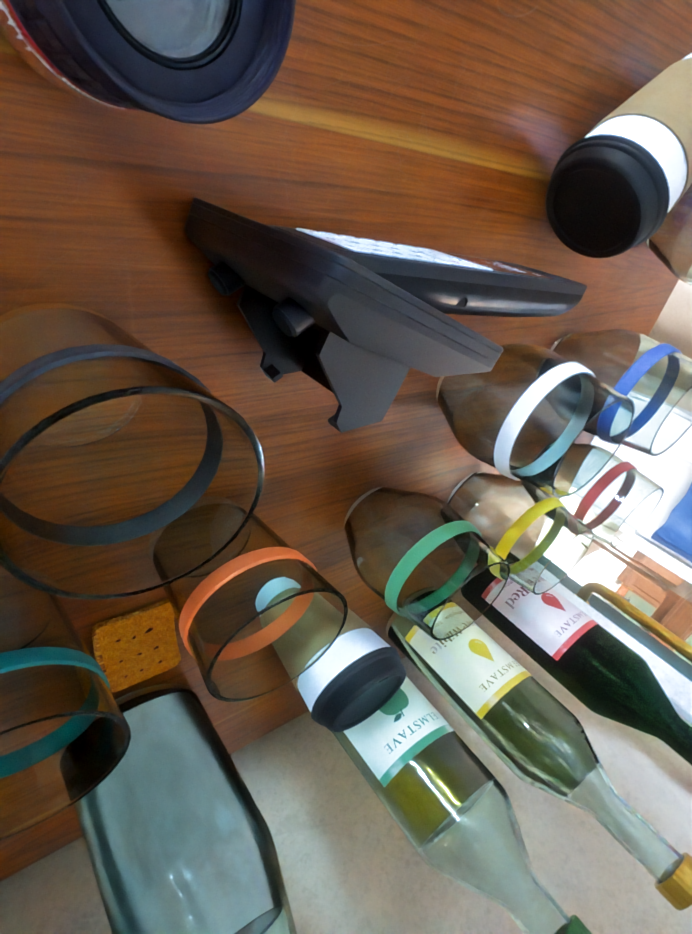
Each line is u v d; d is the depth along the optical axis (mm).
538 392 270
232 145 182
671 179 248
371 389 187
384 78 200
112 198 170
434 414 352
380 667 289
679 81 253
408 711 374
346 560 396
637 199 247
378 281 138
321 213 217
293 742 516
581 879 457
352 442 318
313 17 174
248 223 157
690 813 527
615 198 257
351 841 450
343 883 423
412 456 366
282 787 478
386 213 236
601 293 389
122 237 178
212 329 218
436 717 380
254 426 263
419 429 352
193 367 223
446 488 424
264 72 105
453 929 410
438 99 219
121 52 93
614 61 264
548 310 241
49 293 175
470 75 221
